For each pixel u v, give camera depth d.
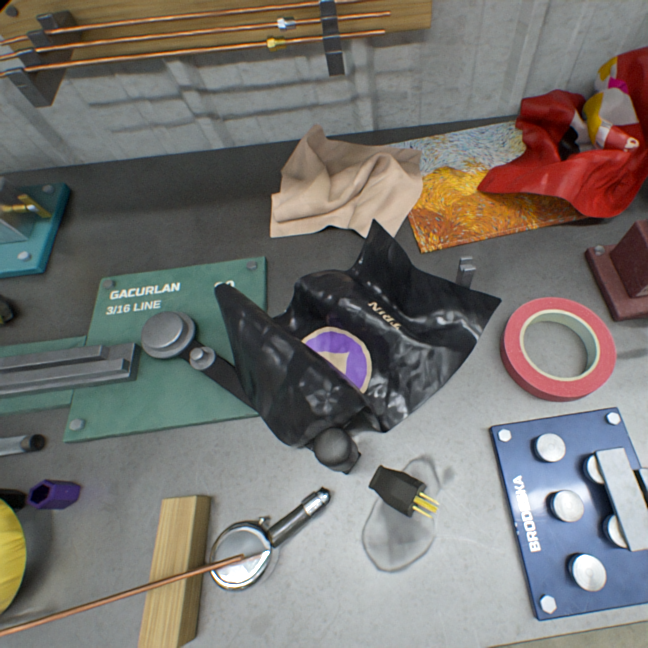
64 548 0.319
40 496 0.319
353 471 0.341
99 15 0.379
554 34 0.479
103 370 0.353
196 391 0.366
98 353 0.361
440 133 0.534
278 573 0.308
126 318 0.403
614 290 0.402
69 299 0.428
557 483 0.321
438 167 0.500
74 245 0.461
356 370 0.375
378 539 0.317
